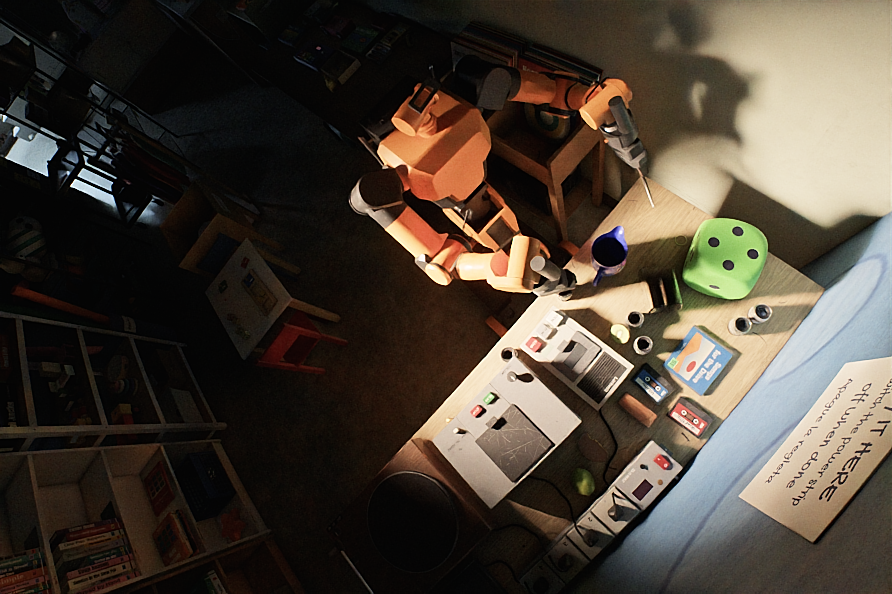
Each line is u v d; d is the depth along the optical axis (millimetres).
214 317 2779
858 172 777
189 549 1686
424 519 950
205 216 2529
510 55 1310
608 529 848
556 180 1397
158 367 2680
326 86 1866
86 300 2530
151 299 2804
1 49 1952
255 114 3336
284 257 2669
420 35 1732
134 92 3951
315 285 2497
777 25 667
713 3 728
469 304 2093
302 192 2787
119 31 3492
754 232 799
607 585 702
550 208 1840
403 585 933
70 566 1289
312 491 2114
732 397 862
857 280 713
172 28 3818
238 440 2395
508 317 1768
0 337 1704
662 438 894
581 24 1059
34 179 3909
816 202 939
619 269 967
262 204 2920
